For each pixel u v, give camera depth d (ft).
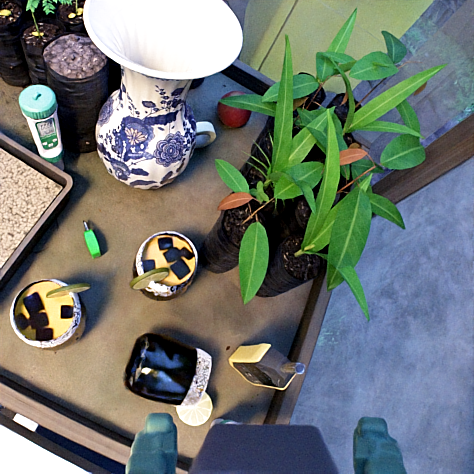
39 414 1.256
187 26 1.216
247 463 0.214
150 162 1.467
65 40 1.347
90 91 1.410
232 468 0.206
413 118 1.691
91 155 1.858
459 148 2.168
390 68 1.508
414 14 4.166
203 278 1.820
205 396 1.496
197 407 1.455
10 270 1.418
